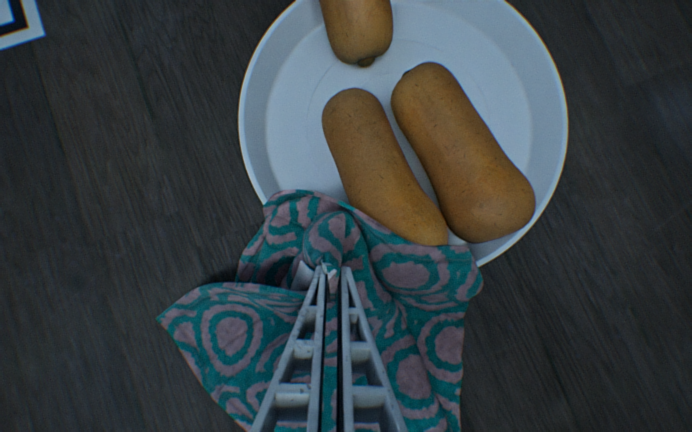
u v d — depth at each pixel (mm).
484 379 234
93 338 234
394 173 191
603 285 242
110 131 250
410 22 258
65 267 239
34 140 249
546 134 238
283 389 89
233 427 229
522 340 237
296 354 104
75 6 261
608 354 237
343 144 200
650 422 232
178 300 221
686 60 262
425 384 213
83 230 242
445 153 201
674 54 262
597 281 242
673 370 236
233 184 247
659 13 266
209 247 242
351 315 117
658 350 237
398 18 258
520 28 238
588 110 256
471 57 255
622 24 264
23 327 234
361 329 113
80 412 229
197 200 245
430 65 208
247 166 222
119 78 255
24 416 228
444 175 204
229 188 247
